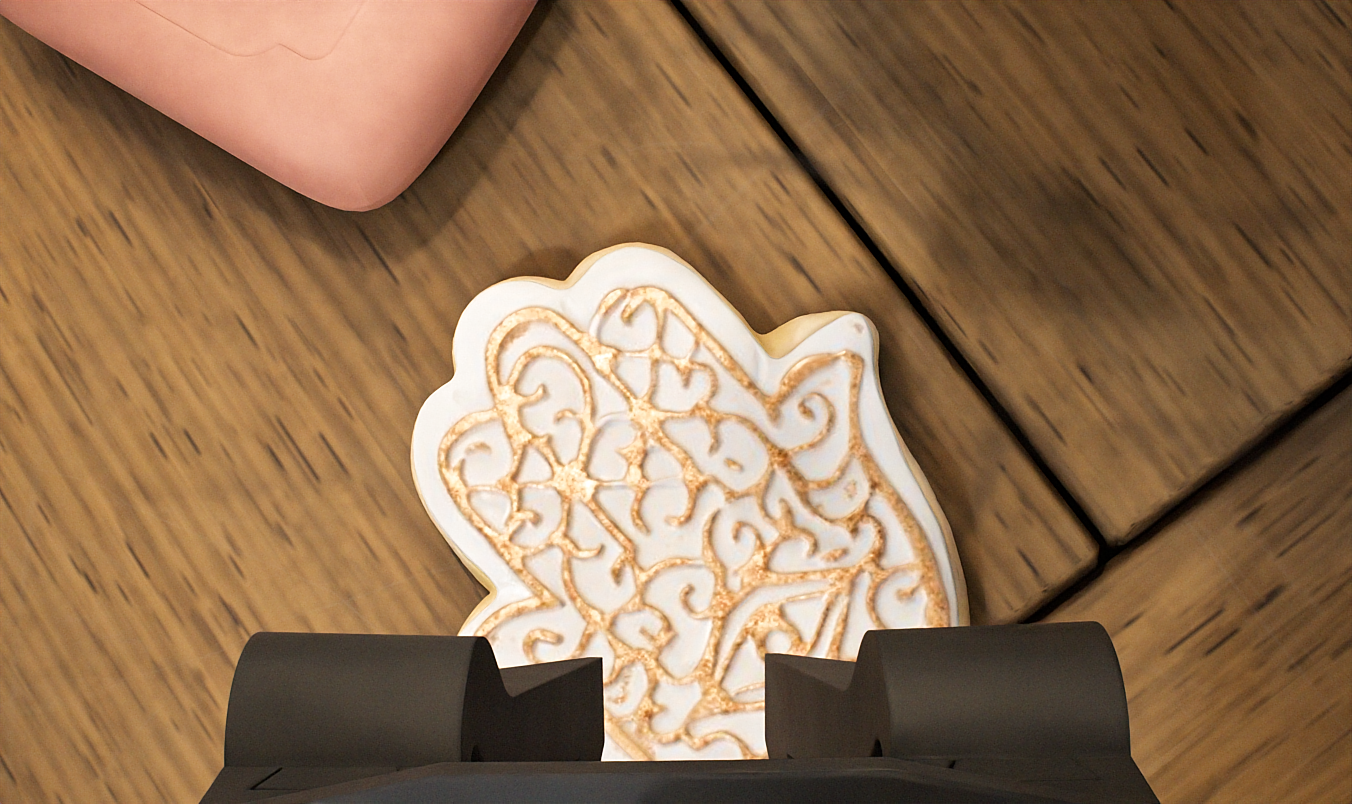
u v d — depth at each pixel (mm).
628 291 344
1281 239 341
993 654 181
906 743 177
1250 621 330
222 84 345
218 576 355
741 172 357
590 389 342
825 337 339
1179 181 346
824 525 332
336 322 362
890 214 352
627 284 345
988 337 345
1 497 364
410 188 365
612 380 341
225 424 361
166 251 369
